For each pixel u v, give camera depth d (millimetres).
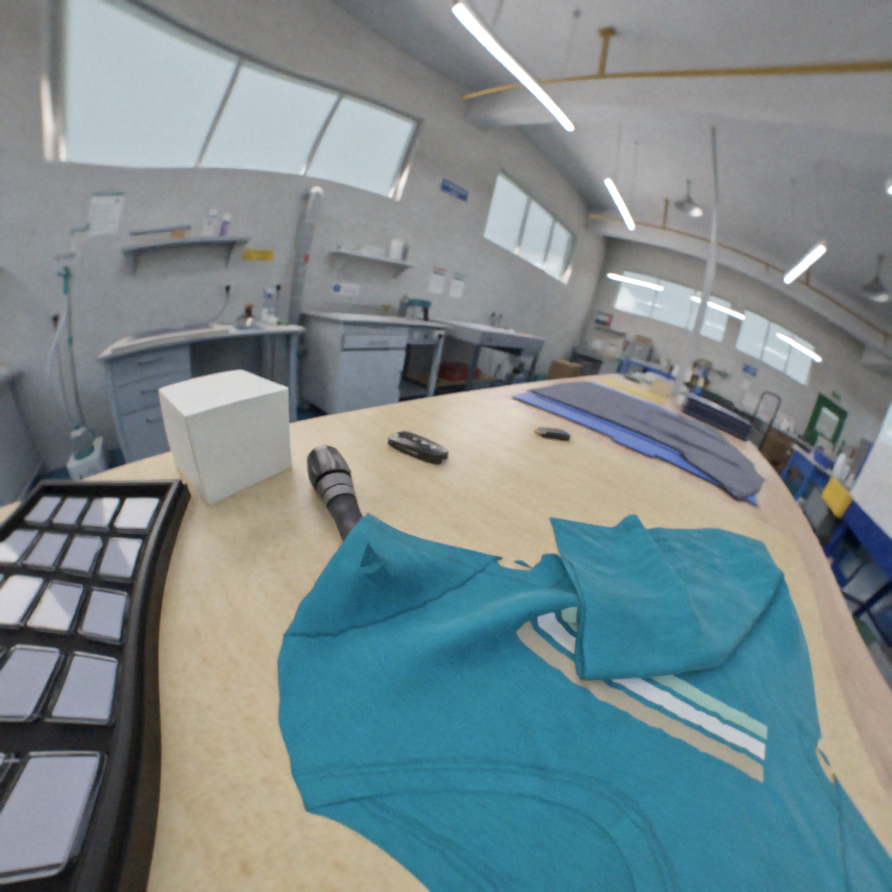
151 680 57
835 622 114
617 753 79
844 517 778
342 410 2008
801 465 1697
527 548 247
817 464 1368
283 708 89
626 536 264
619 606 168
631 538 256
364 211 1866
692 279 4833
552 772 73
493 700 120
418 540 227
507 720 108
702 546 271
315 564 189
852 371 2486
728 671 117
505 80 1077
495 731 101
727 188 1600
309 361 2077
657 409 974
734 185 1441
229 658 104
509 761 82
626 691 123
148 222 700
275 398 239
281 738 72
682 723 87
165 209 737
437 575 195
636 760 70
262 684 99
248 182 1060
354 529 194
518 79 1028
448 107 1470
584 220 4444
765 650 123
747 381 4728
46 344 472
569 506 318
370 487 287
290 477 273
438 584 191
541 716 111
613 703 115
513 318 4260
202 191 856
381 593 166
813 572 217
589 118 1208
